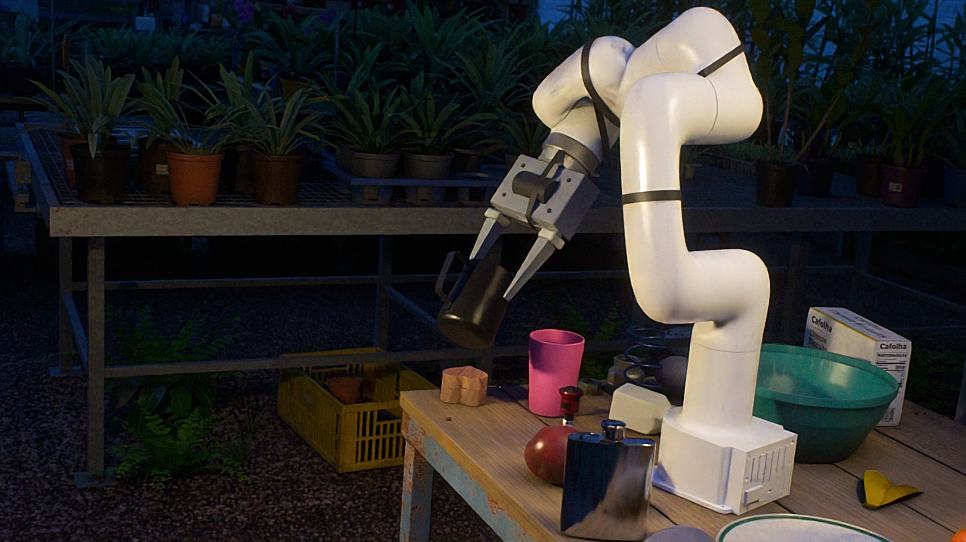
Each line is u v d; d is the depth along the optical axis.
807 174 3.528
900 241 6.414
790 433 1.393
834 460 1.522
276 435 3.535
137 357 3.852
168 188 2.758
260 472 3.265
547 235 1.498
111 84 2.445
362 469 3.300
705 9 1.372
